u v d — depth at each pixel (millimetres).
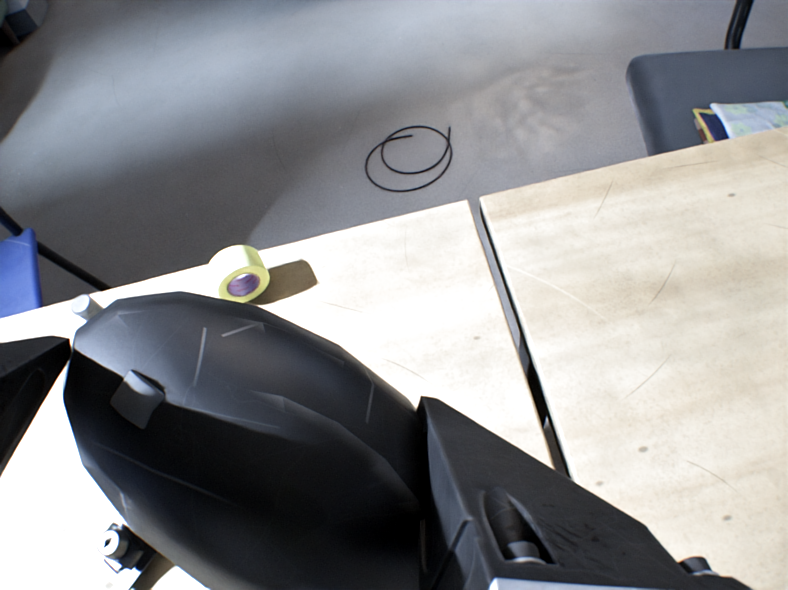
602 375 410
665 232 461
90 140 1825
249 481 104
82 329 127
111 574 381
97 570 394
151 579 386
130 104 1886
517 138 1525
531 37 1730
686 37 1633
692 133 863
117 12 2235
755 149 489
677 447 376
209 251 1495
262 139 1682
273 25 1981
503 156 1500
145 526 110
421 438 120
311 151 1622
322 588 105
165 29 2095
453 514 88
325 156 1603
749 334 407
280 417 107
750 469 361
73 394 113
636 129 1479
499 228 489
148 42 2069
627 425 389
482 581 70
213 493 104
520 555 74
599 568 74
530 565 72
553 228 480
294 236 1474
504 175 1467
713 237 452
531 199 499
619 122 1500
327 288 485
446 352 439
